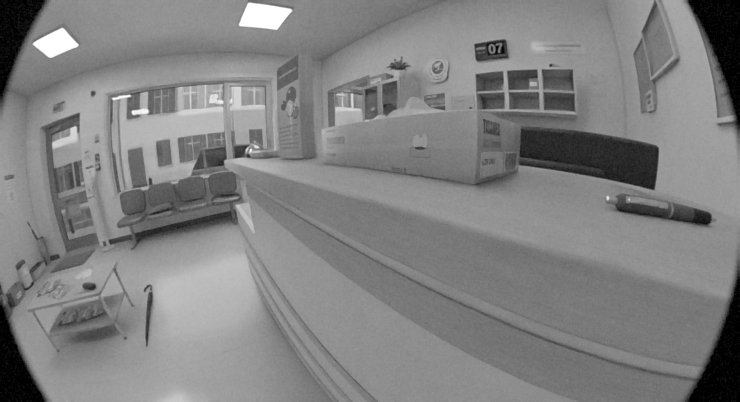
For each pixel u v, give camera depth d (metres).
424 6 2.050
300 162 0.340
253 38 2.576
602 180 0.162
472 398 0.163
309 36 2.863
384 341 0.270
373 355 0.305
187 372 0.725
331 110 4.167
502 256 0.062
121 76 1.639
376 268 0.242
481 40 1.749
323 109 4.299
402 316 0.230
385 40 2.705
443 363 0.191
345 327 0.358
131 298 1.126
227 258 2.060
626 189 0.117
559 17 1.041
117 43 1.112
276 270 0.694
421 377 0.223
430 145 0.155
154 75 2.067
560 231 0.057
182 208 2.478
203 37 2.078
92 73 1.183
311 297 0.462
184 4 1.221
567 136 0.247
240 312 1.314
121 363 0.532
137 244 2.129
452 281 0.079
